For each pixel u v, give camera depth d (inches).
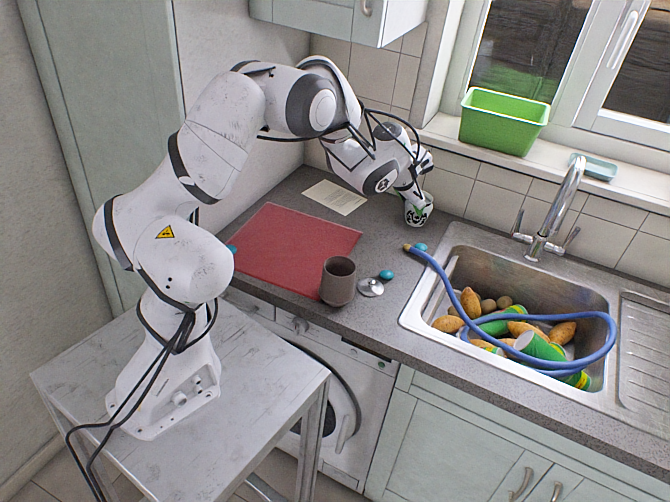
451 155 55.13
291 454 69.45
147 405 32.81
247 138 28.85
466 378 40.14
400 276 49.41
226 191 29.33
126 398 32.35
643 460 35.95
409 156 45.67
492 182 54.63
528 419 39.19
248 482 61.52
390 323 44.20
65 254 56.96
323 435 58.98
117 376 37.12
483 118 50.85
